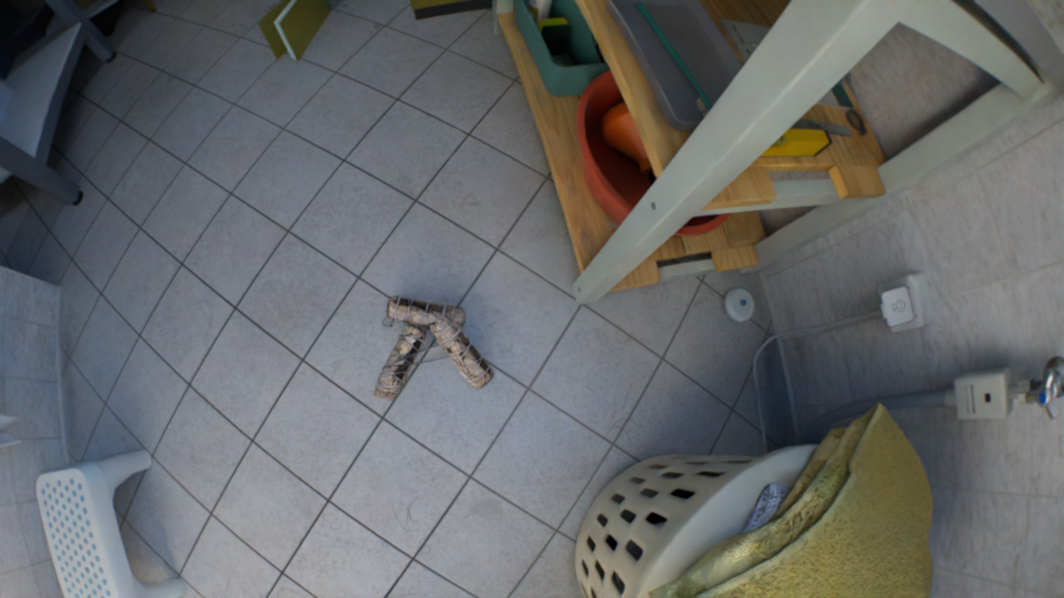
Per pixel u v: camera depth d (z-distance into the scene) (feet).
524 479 2.720
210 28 3.292
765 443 2.705
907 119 1.234
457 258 2.912
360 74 3.137
